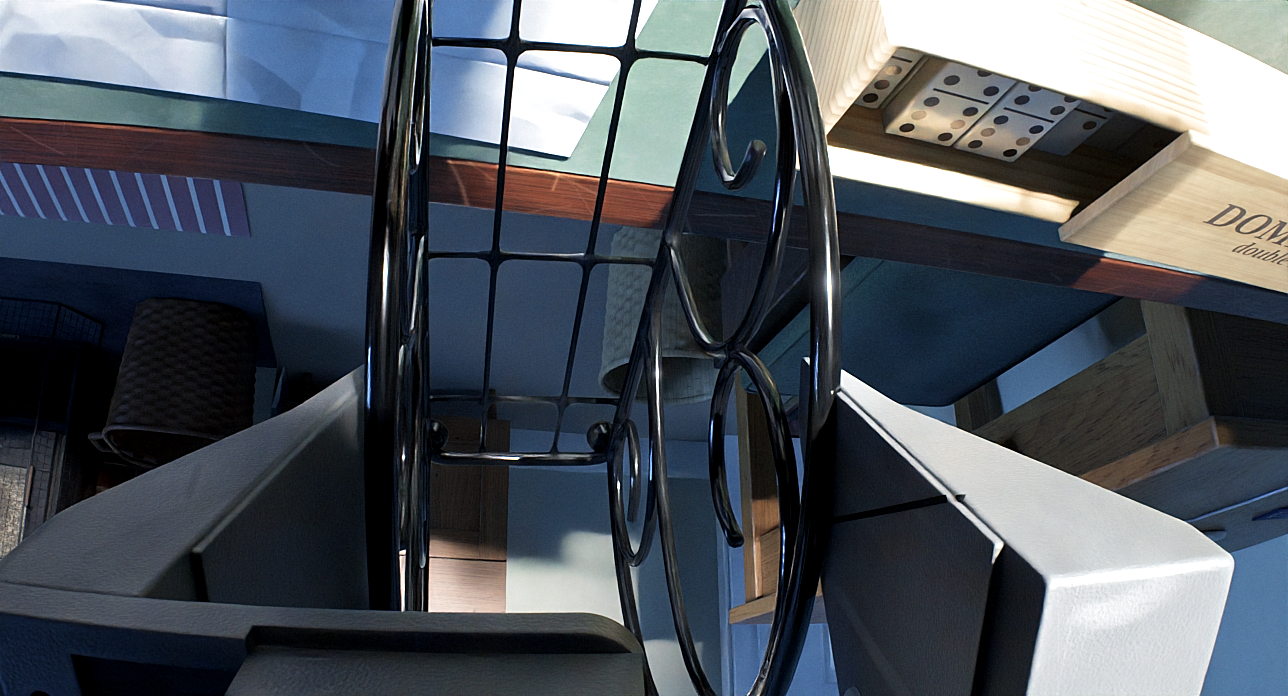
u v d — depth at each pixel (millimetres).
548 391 2604
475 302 2072
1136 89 234
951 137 272
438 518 2352
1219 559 75
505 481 2431
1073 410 765
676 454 3029
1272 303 454
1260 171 247
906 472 103
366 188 345
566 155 329
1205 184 255
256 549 90
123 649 63
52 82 272
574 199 357
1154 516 84
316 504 108
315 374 2461
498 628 67
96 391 2329
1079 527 83
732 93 299
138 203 1622
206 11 250
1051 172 292
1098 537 81
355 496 124
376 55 275
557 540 2830
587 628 67
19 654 63
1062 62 227
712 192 356
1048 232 385
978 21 221
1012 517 86
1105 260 408
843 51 230
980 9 223
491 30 268
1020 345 1045
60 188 1553
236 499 88
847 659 123
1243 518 837
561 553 2818
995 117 262
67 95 279
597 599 2793
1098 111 271
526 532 2813
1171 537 80
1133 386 696
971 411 1606
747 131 319
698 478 3029
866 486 116
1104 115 273
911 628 101
